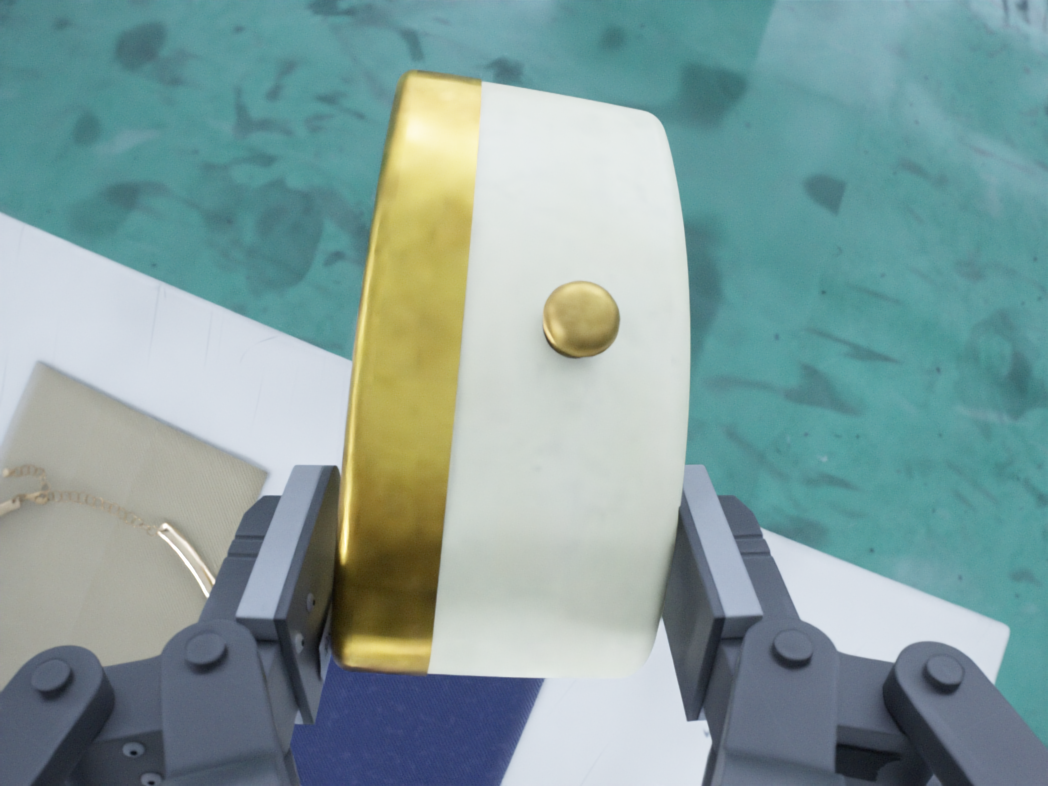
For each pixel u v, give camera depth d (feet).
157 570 0.811
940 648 0.269
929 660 0.258
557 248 0.348
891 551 3.438
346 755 0.795
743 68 3.824
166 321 0.866
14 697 0.228
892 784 0.266
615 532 0.337
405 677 0.816
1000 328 3.697
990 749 0.224
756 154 3.734
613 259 0.353
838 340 3.595
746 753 0.229
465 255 0.334
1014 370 3.663
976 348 3.662
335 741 0.796
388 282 0.323
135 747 0.241
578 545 0.334
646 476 0.339
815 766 0.224
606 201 0.365
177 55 3.583
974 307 3.702
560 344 0.318
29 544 0.800
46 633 0.784
